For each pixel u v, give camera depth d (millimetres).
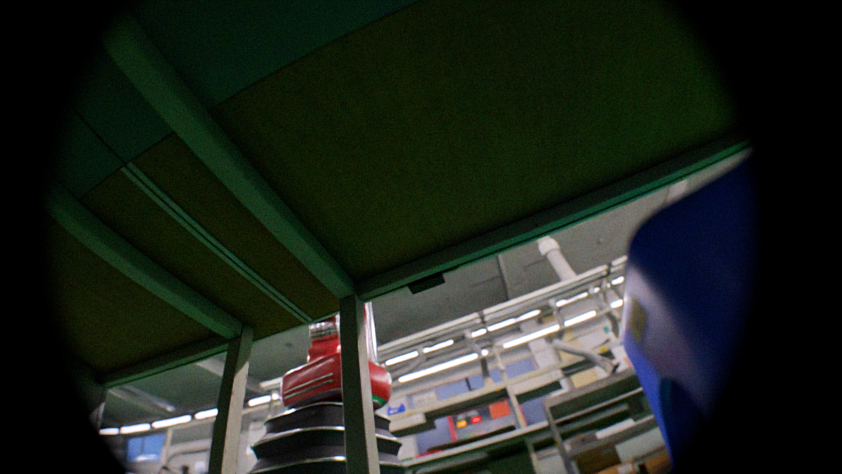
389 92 431
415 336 3386
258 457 853
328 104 429
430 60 410
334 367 995
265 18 344
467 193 578
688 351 165
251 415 6503
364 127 460
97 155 409
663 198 4807
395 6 359
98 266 551
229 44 355
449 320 6275
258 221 546
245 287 658
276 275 648
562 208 624
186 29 333
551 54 425
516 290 5343
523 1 372
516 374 5486
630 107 502
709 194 181
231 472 528
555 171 575
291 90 408
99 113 371
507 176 566
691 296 163
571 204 622
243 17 339
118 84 354
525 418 4974
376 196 550
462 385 5746
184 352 764
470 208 605
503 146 521
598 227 5023
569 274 3569
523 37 404
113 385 895
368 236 613
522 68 434
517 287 5282
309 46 375
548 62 433
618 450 4124
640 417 2251
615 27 406
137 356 787
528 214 643
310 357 1169
